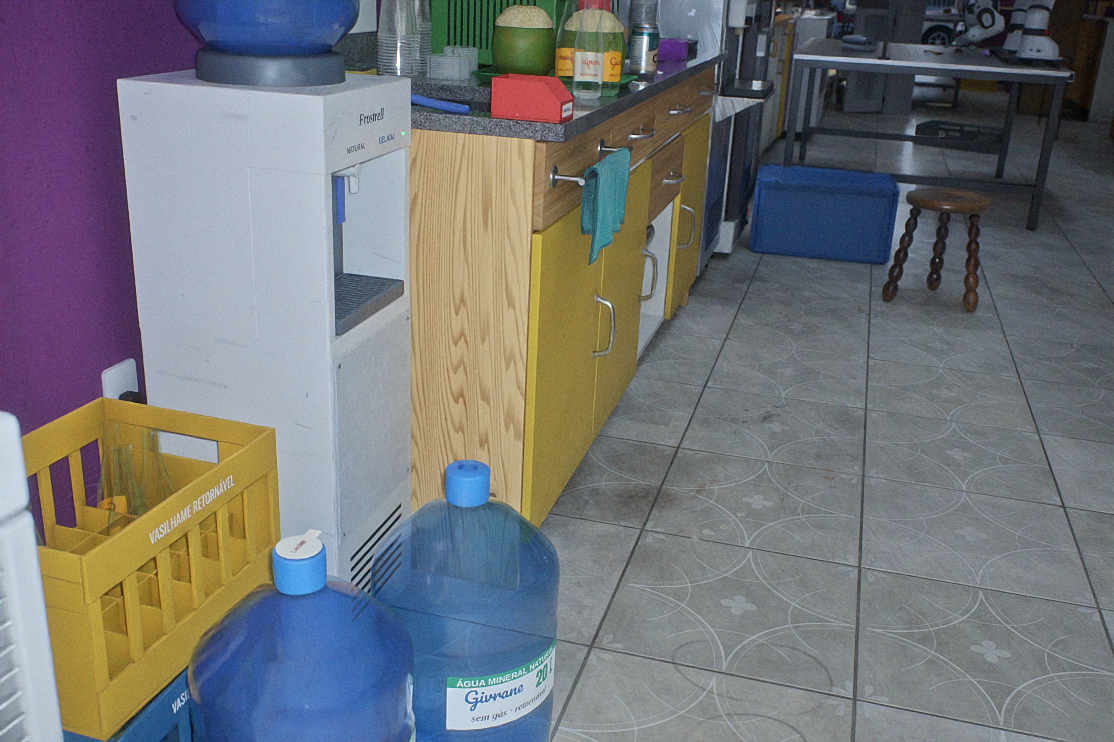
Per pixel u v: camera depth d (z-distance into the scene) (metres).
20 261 1.524
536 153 1.834
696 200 3.688
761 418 3.009
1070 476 2.746
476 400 2.015
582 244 2.176
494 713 1.499
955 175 6.966
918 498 2.588
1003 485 2.677
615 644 1.973
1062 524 2.498
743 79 4.203
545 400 2.059
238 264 1.627
